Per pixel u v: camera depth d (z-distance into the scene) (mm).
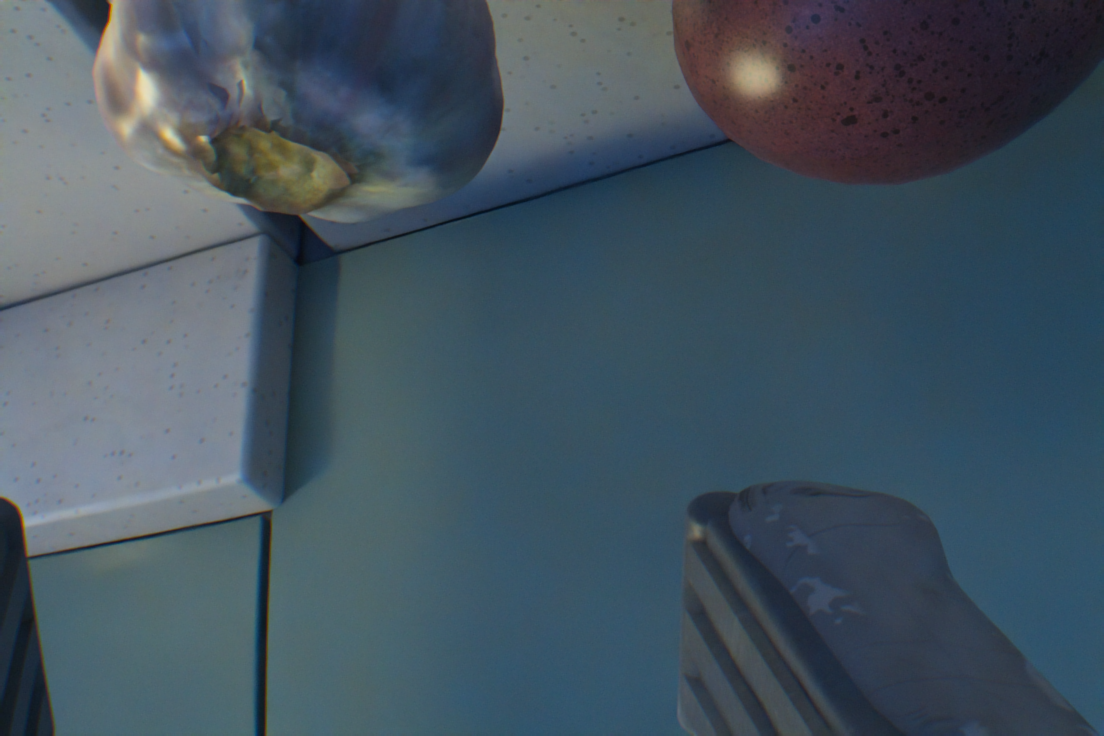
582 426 294
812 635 76
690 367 297
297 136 208
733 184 322
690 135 328
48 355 322
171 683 276
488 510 287
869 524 86
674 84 317
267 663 275
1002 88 244
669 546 274
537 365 306
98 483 296
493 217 332
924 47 237
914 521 88
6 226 317
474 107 224
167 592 290
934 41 237
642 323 306
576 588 272
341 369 317
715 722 85
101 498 293
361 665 271
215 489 291
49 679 282
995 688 72
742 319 301
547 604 272
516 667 265
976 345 285
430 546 285
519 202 333
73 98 293
